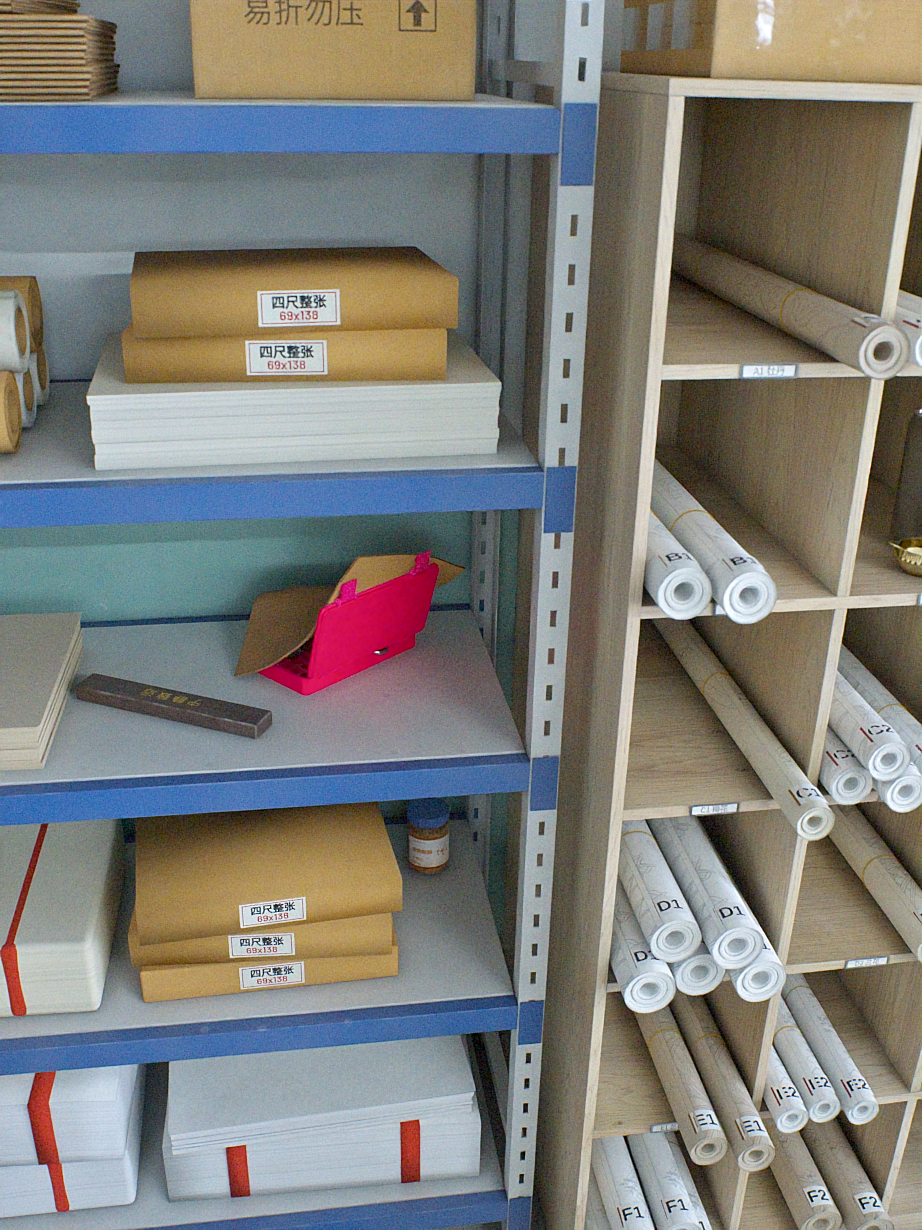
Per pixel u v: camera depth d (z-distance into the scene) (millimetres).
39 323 1507
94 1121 1737
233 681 1699
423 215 1700
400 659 1770
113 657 1760
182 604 1892
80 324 1693
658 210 1157
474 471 1360
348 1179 1873
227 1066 1884
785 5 1137
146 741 1548
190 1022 1651
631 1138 1874
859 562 1462
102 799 1453
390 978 1736
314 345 1354
